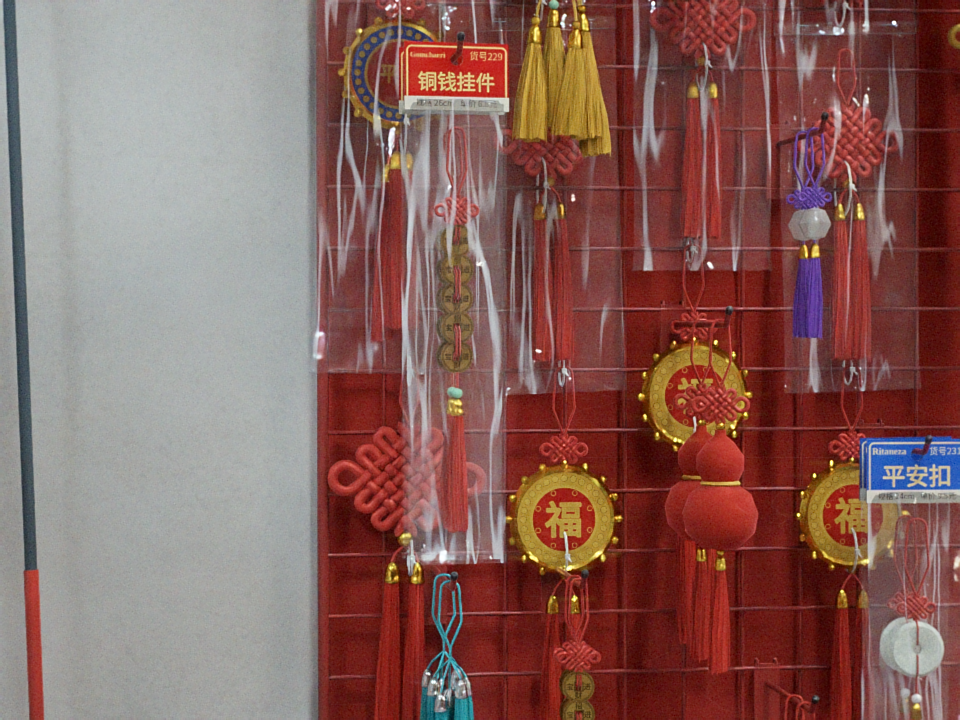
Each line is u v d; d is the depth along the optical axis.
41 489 1.823
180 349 1.835
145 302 1.830
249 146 1.839
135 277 1.829
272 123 1.841
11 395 1.818
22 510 1.772
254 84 1.838
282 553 1.848
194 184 1.834
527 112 1.717
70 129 1.820
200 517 1.839
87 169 1.823
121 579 1.832
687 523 1.687
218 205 1.836
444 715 1.711
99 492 1.829
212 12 1.833
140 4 1.825
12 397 1.818
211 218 1.836
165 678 1.838
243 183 1.839
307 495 1.850
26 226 1.817
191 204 1.834
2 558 1.820
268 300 1.843
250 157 1.839
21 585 1.822
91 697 1.831
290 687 1.851
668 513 1.751
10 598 1.821
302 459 1.849
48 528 1.824
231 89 1.836
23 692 1.824
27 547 1.770
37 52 1.816
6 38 1.754
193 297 1.835
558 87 1.726
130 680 1.835
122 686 1.834
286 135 1.842
